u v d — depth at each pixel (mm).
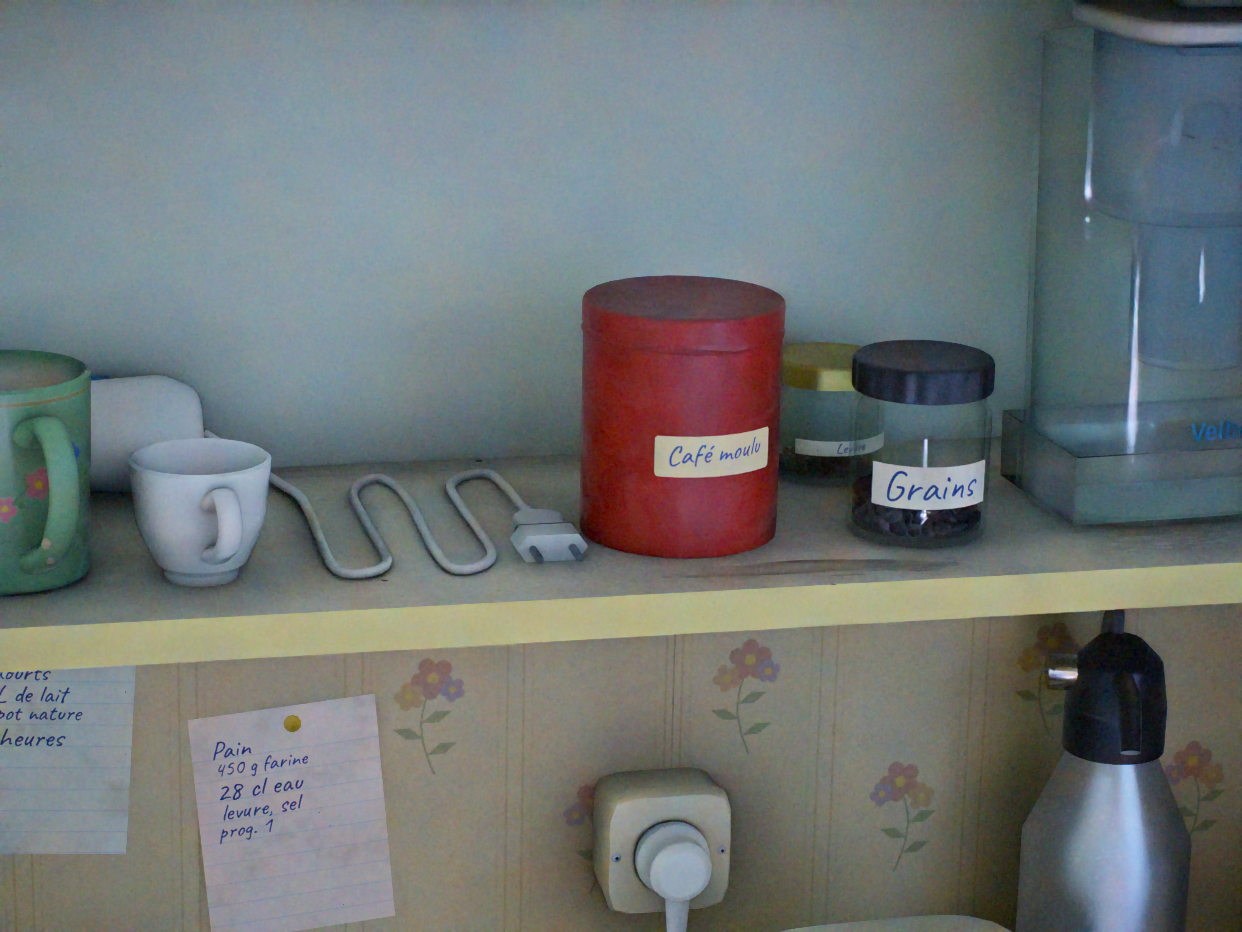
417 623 1409
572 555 1476
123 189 1562
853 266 1662
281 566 1459
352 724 1677
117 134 1554
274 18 1556
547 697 1702
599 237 1625
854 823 1766
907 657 1746
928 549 1506
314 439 1620
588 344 1487
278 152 1575
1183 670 1788
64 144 1549
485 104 1592
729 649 1719
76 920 1675
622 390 1470
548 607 1421
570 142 1608
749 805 1748
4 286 1562
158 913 1685
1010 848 1794
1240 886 1836
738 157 1631
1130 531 1541
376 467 1622
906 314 1676
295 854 1690
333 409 1618
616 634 1432
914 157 1653
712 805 1699
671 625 1437
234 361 1599
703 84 1616
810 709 1741
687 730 1727
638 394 1466
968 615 1471
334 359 1611
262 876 1689
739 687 1727
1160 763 1697
